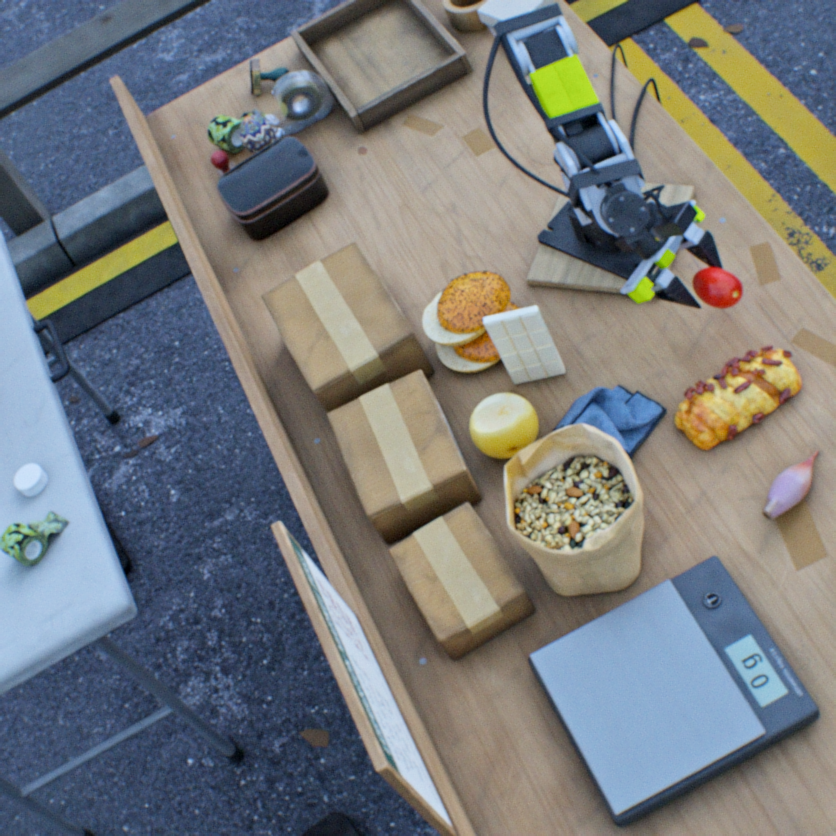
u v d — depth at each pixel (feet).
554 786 5.215
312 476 6.405
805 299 6.091
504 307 6.264
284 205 7.269
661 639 5.265
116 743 8.184
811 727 5.023
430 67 7.728
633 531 5.403
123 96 7.927
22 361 7.962
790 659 5.197
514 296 6.625
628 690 5.192
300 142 7.385
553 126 5.789
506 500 5.446
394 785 4.361
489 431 5.940
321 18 8.101
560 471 5.622
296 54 8.221
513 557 5.834
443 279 6.828
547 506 5.553
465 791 5.317
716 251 6.010
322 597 4.873
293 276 6.695
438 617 5.558
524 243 6.794
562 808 5.156
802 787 4.909
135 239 11.799
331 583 5.609
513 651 5.590
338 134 7.683
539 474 5.659
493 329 5.931
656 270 5.976
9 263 8.581
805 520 5.498
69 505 7.224
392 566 5.997
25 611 6.922
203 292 6.783
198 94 8.305
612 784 5.005
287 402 6.702
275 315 6.588
